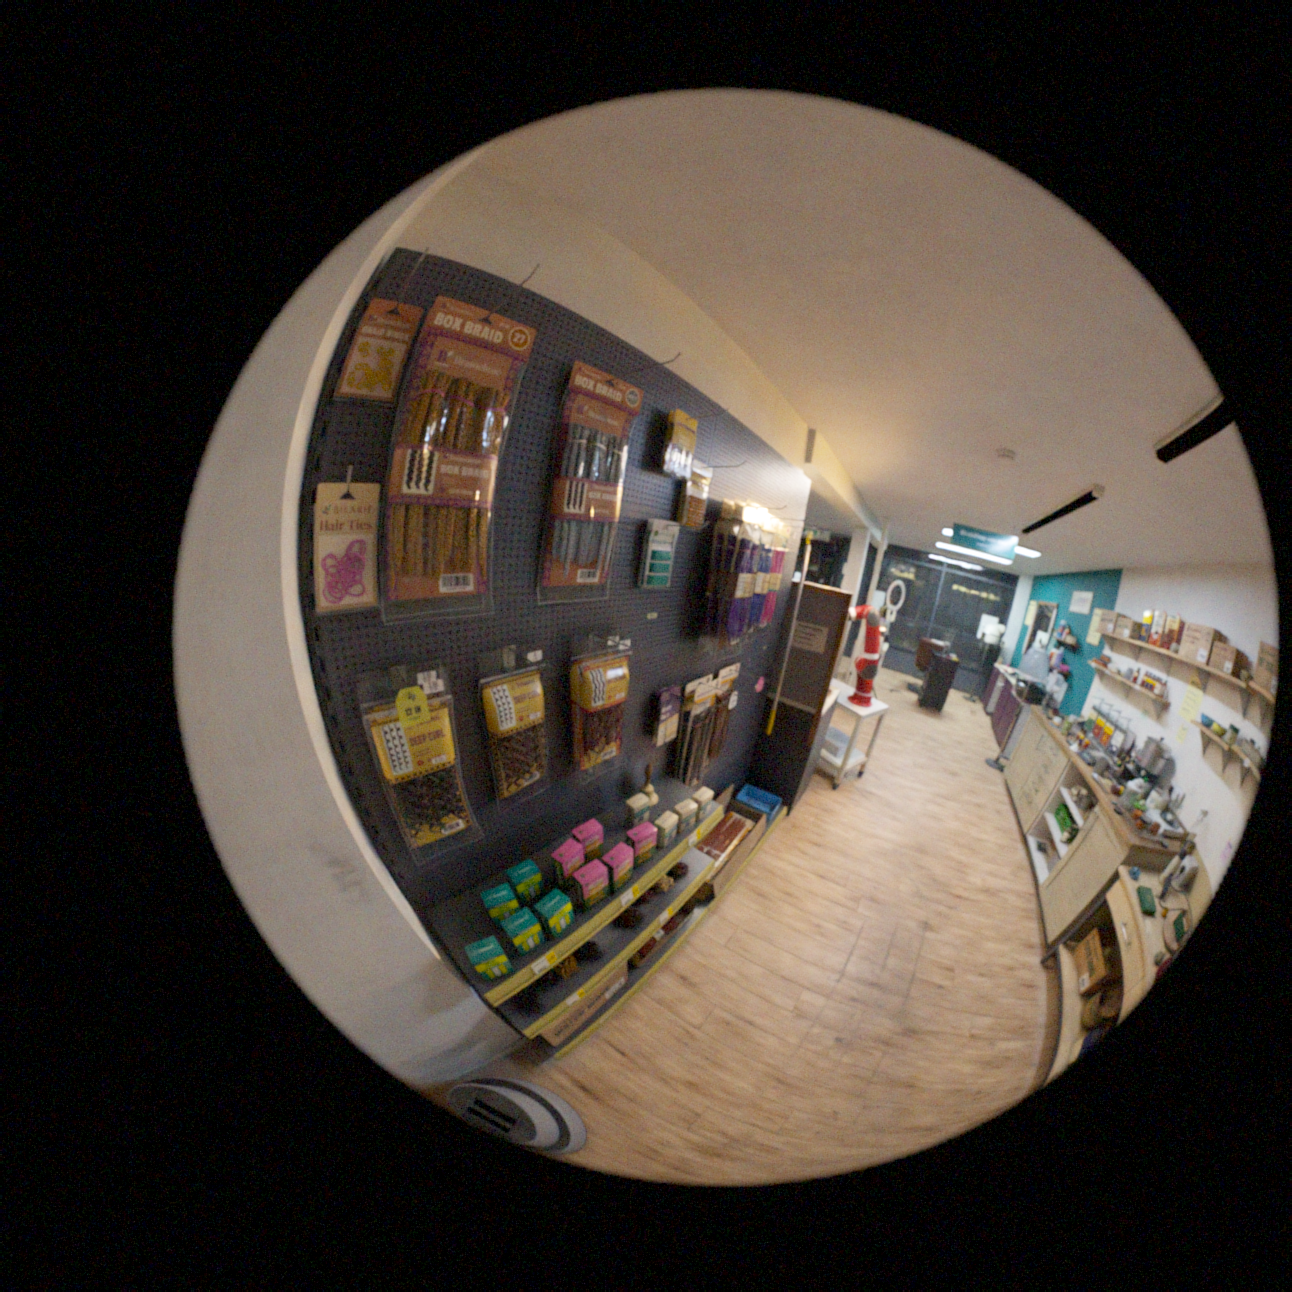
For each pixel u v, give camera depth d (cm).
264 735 15.6
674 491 90.5
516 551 57.8
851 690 280.2
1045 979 74.6
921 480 208.9
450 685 52.1
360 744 37.4
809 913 142.7
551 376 50.1
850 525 536.8
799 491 165.0
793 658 200.7
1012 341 53.5
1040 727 228.2
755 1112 44.1
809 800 237.2
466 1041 36.1
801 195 31.3
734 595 110.5
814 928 133.5
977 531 254.0
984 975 92.2
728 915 138.1
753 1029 81.5
